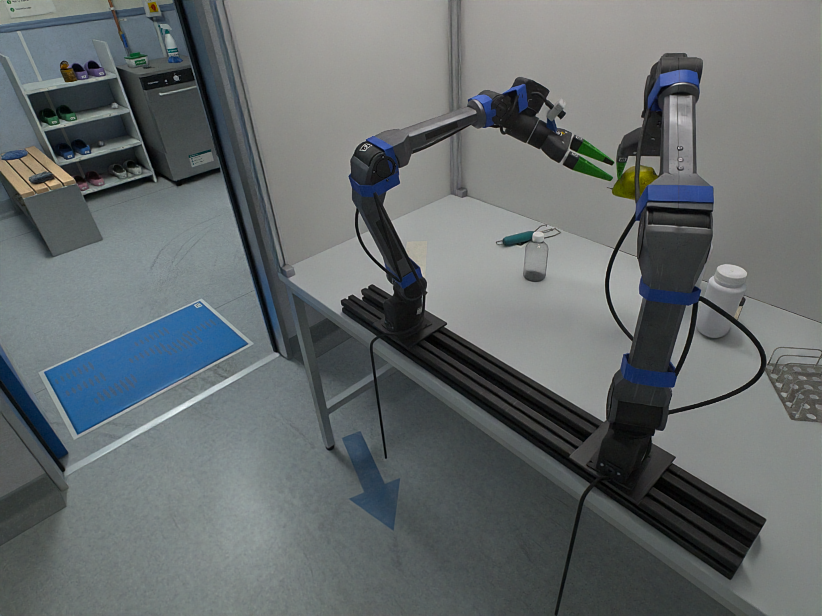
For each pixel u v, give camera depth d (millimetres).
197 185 4374
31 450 1789
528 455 981
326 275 1516
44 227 3357
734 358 1134
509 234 1655
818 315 1212
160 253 3417
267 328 2437
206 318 2773
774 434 963
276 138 1377
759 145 1152
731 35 1103
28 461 1805
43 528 1805
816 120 1058
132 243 3560
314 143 1461
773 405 1020
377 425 2099
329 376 2353
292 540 1715
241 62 1209
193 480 1933
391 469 1921
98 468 2004
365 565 1632
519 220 1731
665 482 857
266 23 1240
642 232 693
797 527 816
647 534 827
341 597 1557
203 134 4275
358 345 2521
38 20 3769
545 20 1398
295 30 1295
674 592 1513
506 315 1308
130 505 1860
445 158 1844
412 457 1960
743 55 1103
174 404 2264
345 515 1778
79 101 4136
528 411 991
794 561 773
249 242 2149
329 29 1354
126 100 4088
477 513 1756
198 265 3256
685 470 911
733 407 1022
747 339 1182
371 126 1570
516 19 1461
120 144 4238
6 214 4090
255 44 1243
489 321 1292
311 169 1488
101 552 1719
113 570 1666
